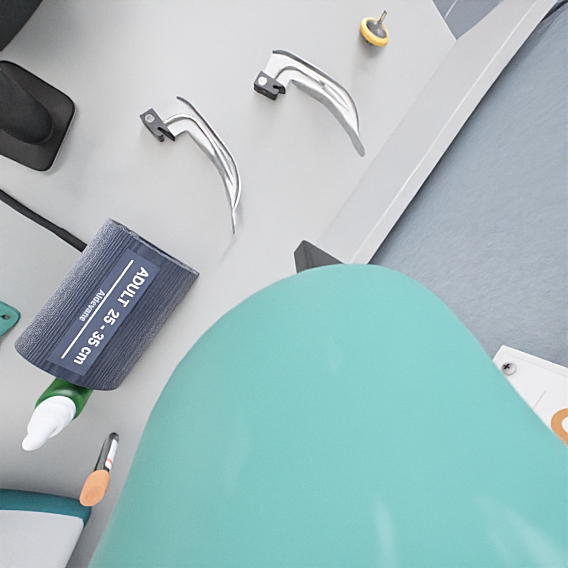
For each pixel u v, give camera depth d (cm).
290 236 37.7
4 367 31.7
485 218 23.6
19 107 24.1
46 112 28.0
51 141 29.2
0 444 32.8
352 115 34.9
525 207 21.4
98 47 29.9
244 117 34.2
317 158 37.2
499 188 24.2
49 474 34.4
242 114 34.1
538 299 17.4
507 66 33.3
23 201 30.0
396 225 32.6
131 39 30.5
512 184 23.4
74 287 28.2
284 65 33.7
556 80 26.7
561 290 16.8
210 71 32.6
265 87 33.0
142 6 30.4
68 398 27.9
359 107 37.7
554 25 31.5
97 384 29.6
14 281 30.8
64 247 31.4
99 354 28.8
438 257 25.2
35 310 31.6
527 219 20.8
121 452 36.1
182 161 33.2
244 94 33.9
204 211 34.5
